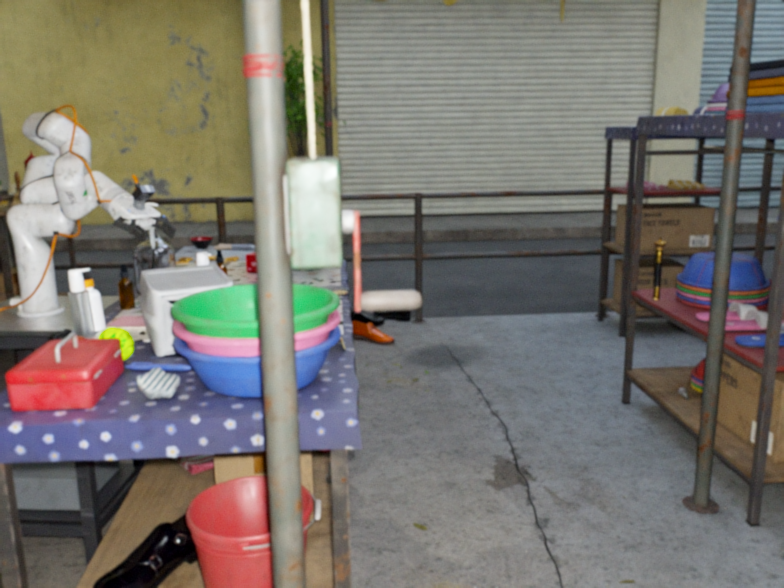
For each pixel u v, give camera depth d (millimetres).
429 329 4461
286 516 1050
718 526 2261
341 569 1321
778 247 2072
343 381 1371
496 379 3579
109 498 2182
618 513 2344
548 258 6728
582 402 3271
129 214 1895
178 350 1290
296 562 1071
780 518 2301
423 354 3981
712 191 4098
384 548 2168
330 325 1310
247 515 1647
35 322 2006
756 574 2020
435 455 2770
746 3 2019
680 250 4183
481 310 4902
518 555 2123
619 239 4393
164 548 1634
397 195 4425
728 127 2110
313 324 1294
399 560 2108
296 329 1265
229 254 3907
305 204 926
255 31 901
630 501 2416
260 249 967
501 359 3879
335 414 1234
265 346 997
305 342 1282
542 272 6108
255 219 963
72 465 2175
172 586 1613
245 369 1249
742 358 2282
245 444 1232
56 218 2027
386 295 1003
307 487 1845
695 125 2512
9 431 1191
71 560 2130
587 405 3236
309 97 914
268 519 1652
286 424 1020
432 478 2591
